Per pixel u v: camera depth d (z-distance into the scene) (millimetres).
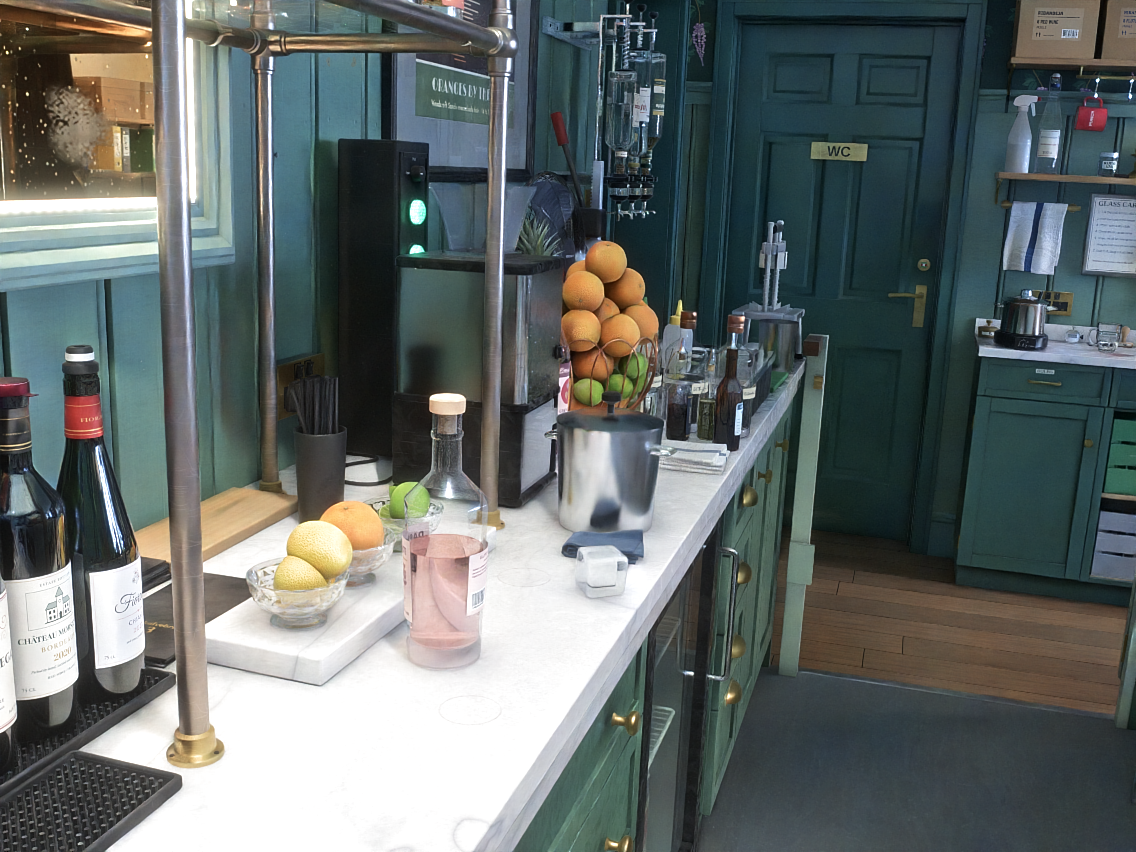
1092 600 4024
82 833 819
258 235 1589
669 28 4288
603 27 2815
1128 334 4095
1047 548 3993
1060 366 3853
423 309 1638
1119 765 2874
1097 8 3764
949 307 4263
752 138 4477
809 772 2797
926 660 3484
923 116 4271
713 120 4380
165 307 849
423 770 936
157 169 829
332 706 1040
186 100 825
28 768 886
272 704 1038
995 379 3930
